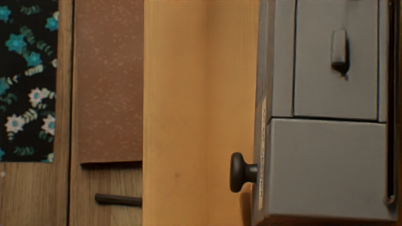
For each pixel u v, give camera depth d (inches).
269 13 17.39
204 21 20.23
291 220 16.43
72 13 36.99
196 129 19.74
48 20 36.80
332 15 16.32
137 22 36.29
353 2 16.38
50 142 35.82
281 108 15.94
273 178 15.69
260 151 17.78
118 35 36.16
